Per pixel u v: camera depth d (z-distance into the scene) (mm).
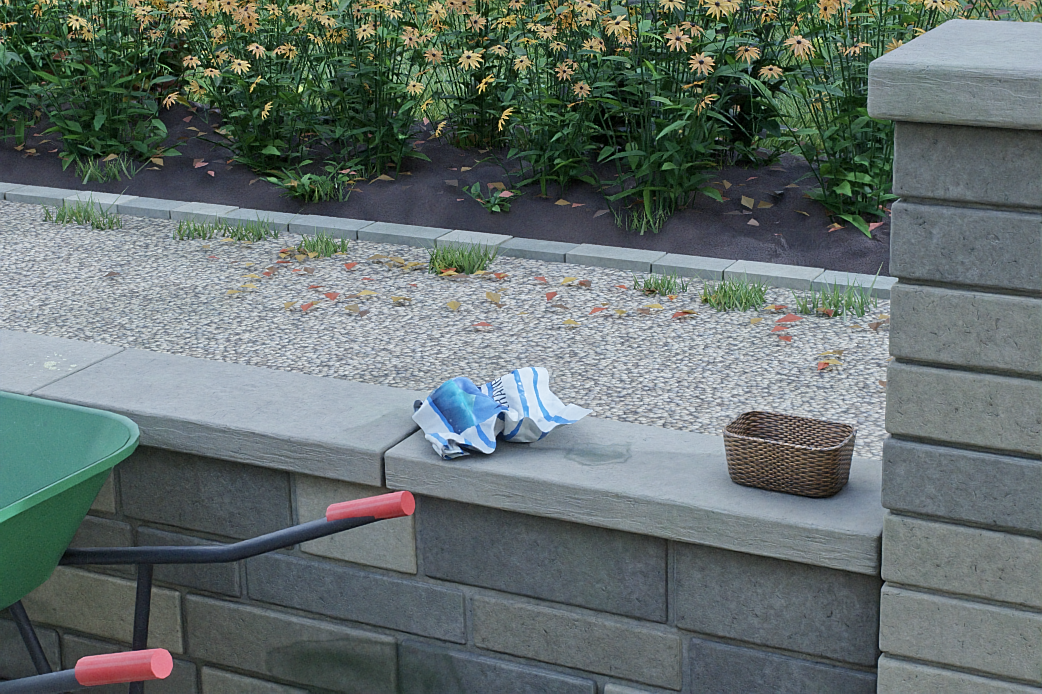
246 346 4726
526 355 4603
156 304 5096
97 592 3121
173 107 7296
